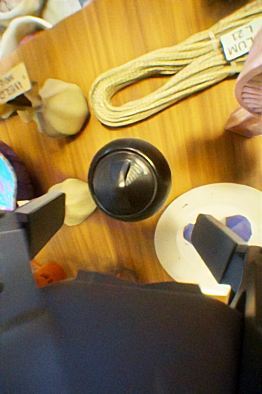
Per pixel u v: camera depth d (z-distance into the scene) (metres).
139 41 0.217
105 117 0.232
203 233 0.089
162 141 0.246
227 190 0.222
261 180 0.223
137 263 0.317
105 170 0.189
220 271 0.069
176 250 0.278
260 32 0.072
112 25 0.220
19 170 0.250
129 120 0.234
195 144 0.235
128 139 0.189
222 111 0.214
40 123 0.225
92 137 0.274
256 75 0.075
